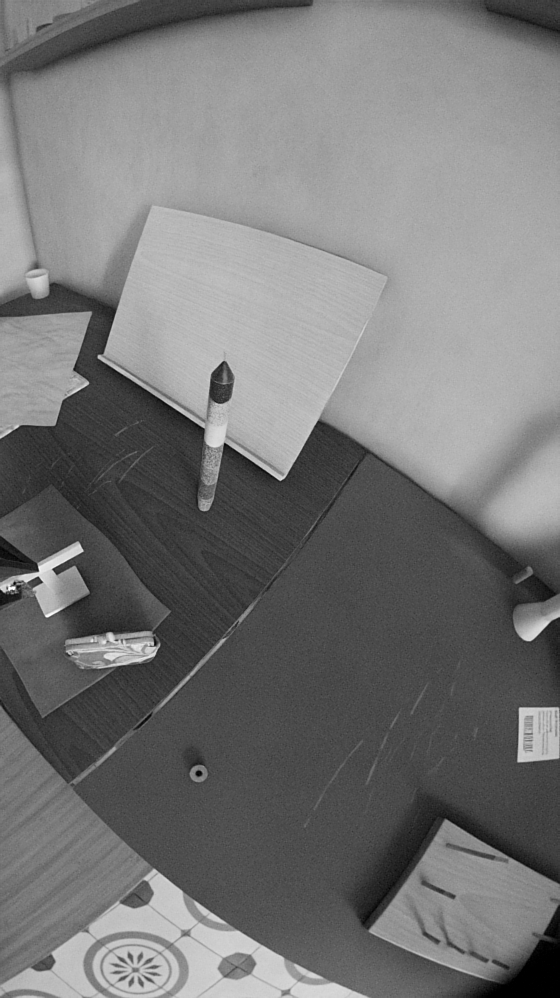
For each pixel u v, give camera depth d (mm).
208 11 264
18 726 387
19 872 248
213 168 468
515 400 342
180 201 554
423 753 267
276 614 392
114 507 487
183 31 316
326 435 582
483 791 217
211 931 451
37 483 510
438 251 325
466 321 347
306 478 523
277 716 316
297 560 437
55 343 754
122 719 315
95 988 296
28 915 205
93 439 568
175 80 390
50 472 524
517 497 395
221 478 522
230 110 380
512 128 173
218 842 229
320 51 248
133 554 443
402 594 399
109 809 251
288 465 508
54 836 290
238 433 551
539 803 178
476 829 187
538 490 362
